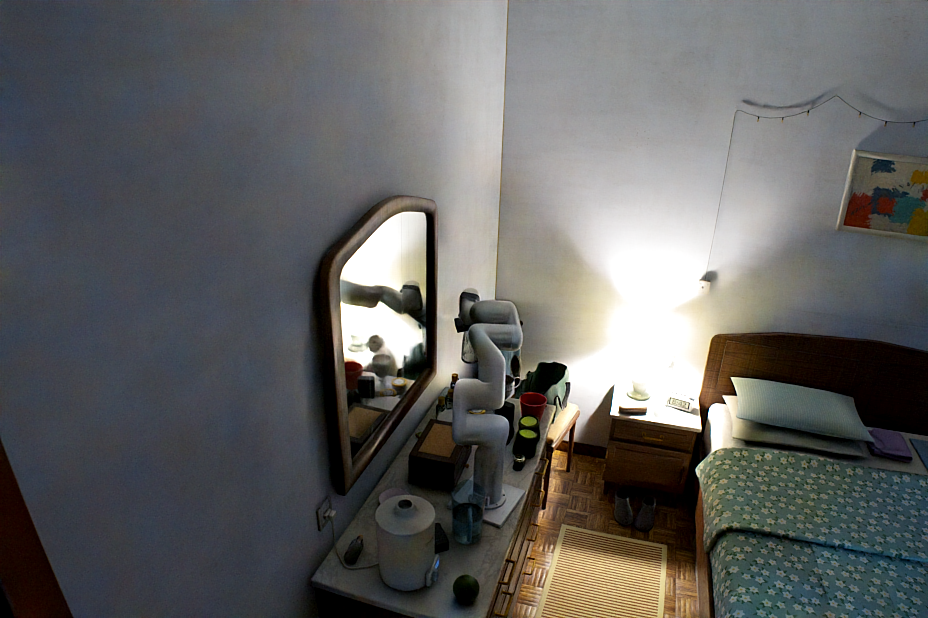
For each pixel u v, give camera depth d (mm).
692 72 2630
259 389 1262
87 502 830
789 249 2793
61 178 718
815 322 2882
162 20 832
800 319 2902
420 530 1465
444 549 1690
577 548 2858
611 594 2580
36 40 650
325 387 1563
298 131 1256
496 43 2674
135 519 934
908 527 2110
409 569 1502
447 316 2551
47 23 659
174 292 968
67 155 721
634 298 3146
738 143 2687
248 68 1053
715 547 2210
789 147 2617
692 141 2752
